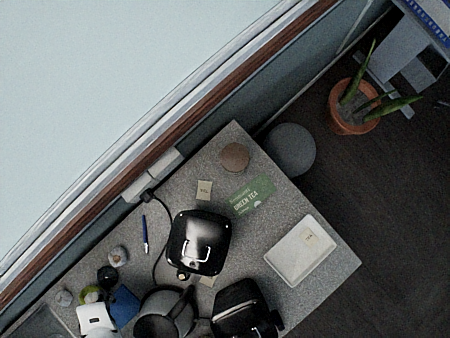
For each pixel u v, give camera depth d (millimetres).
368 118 1649
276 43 745
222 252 746
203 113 758
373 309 1815
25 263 687
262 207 1036
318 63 1592
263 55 744
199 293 1011
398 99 1366
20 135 382
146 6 376
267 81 1073
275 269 976
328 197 1921
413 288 1814
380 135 1950
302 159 1575
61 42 316
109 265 1034
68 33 314
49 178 538
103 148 622
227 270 1016
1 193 442
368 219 1891
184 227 757
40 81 338
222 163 917
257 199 966
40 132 415
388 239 1867
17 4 231
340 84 1764
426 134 1935
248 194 969
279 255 1011
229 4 523
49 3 260
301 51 1080
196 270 744
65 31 308
